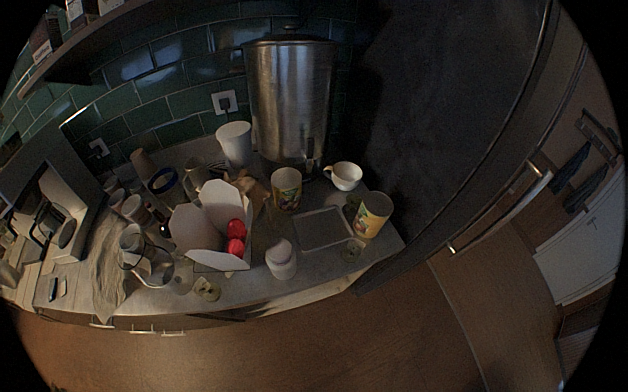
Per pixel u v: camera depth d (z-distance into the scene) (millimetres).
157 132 507
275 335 928
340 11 394
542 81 74
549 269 804
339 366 795
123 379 432
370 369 766
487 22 106
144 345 696
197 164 511
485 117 200
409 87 349
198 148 619
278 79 301
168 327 576
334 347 883
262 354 837
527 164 158
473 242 300
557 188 715
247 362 790
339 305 1072
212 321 572
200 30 328
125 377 453
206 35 347
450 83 243
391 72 383
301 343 901
